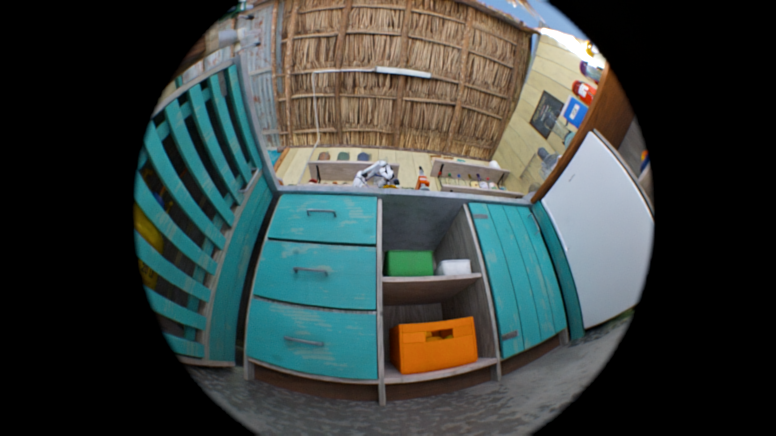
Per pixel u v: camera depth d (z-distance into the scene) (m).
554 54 0.851
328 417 0.254
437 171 1.899
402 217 1.033
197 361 0.177
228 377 0.262
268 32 1.096
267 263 0.616
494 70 1.692
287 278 0.598
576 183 0.640
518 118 1.695
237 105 0.416
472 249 0.830
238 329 0.801
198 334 0.246
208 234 0.366
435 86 1.906
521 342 0.514
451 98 1.965
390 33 1.417
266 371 0.407
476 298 0.739
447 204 0.958
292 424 0.168
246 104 0.457
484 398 0.321
